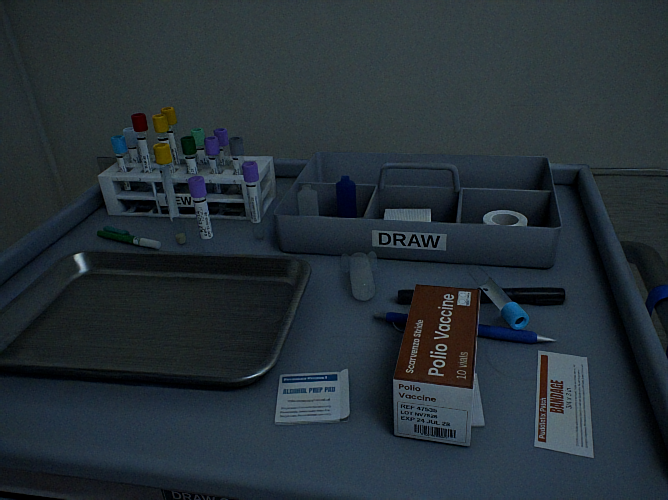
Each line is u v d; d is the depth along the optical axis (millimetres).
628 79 704
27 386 456
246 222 675
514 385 426
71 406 434
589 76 711
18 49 844
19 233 869
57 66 845
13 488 461
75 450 399
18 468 411
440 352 384
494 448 379
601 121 733
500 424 395
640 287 830
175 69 811
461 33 715
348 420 406
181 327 504
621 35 683
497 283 539
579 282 533
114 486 434
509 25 701
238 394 434
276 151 841
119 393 443
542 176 681
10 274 593
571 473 360
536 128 753
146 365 464
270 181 707
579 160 762
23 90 864
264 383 442
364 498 357
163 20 781
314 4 733
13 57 843
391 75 756
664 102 709
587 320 486
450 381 360
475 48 720
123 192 703
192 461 384
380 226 566
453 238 556
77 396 443
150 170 691
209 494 384
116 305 539
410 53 738
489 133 768
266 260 559
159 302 539
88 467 395
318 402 419
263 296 537
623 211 782
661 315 555
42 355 483
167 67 812
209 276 571
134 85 835
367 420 405
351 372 447
